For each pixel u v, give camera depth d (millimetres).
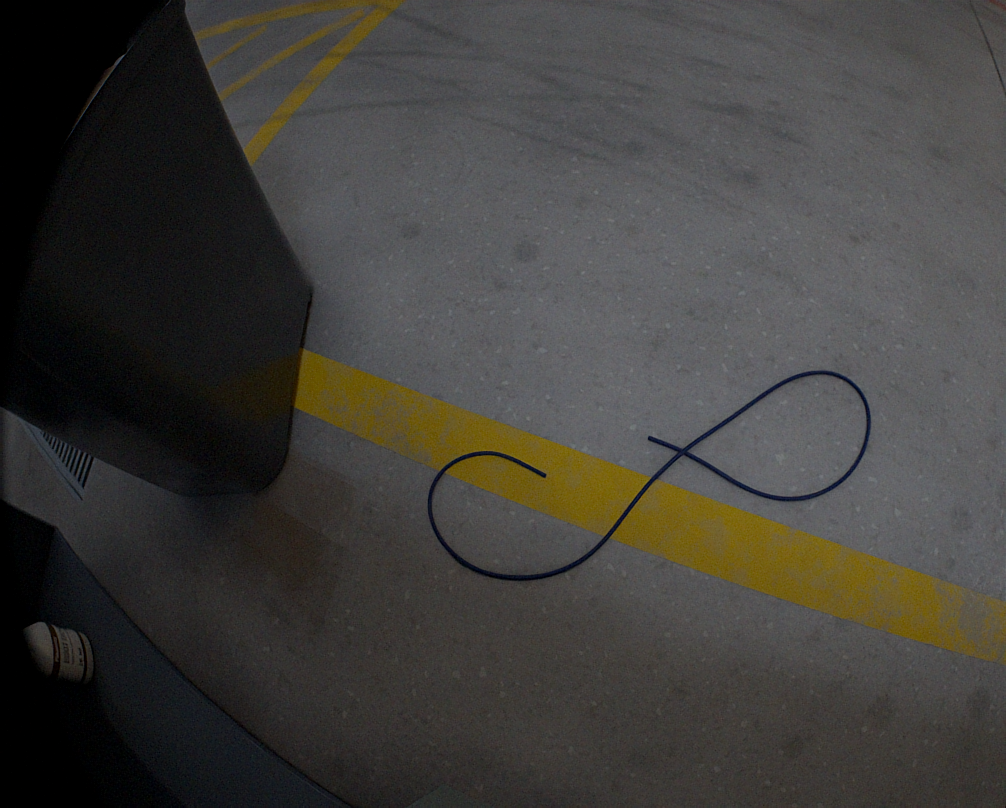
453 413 658
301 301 674
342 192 790
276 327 604
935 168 807
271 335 591
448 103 853
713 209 756
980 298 715
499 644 573
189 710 439
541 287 713
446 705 551
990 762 502
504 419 655
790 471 631
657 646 572
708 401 660
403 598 588
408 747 534
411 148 815
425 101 859
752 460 636
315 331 702
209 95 381
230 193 464
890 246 741
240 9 1181
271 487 630
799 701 548
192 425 441
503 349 685
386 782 519
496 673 563
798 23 956
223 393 483
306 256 748
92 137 221
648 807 515
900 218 761
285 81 938
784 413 654
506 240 740
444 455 641
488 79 873
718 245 734
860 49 933
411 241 746
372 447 646
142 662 452
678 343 685
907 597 579
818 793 511
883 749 523
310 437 651
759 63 888
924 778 506
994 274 732
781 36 930
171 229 366
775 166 788
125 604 569
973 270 733
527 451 642
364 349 690
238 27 1115
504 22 948
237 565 596
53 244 207
